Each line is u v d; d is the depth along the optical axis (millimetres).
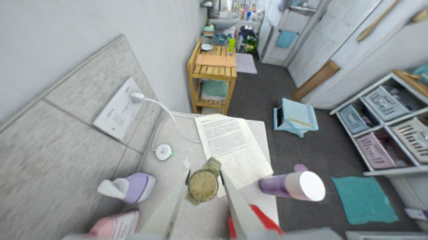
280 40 1865
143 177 268
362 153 1147
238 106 1607
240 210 78
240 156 388
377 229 834
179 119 465
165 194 313
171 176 342
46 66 128
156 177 337
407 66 952
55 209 143
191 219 282
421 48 812
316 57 1547
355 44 999
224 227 275
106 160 229
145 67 344
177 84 659
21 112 108
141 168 349
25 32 106
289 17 1626
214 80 1037
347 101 1365
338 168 1144
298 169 1135
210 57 834
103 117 204
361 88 1250
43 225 129
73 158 165
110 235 183
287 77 2092
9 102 102
